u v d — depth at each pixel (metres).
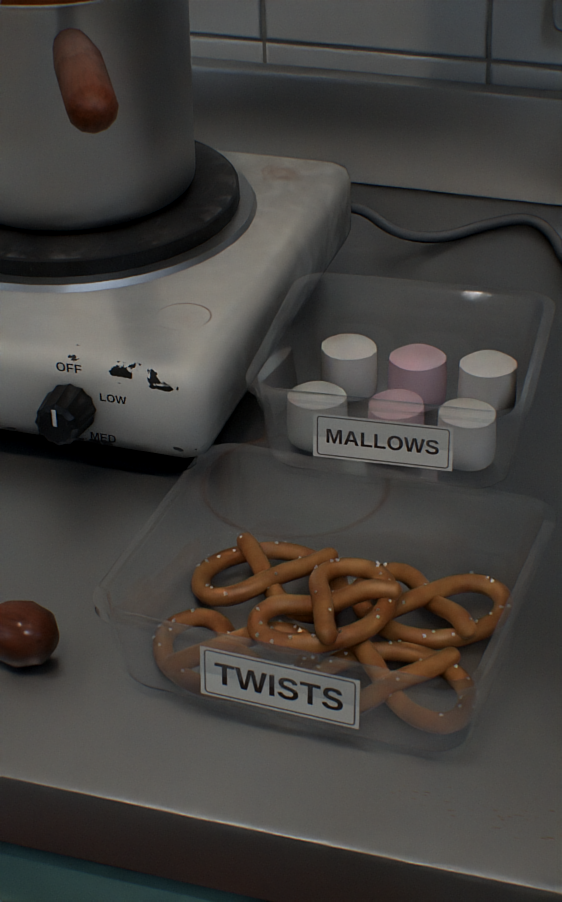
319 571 0.830
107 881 0.791
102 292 0.973
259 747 0.769
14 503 0.929
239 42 1.252
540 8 1.174
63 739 0.777
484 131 1.197
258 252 1.009
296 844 0.725
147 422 0.920
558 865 0.707
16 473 0.953
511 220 1.182
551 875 0.703
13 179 0.982
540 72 1.196
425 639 0.810
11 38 0.937
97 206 0.989
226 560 0.865
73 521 0.914
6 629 0.801
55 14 0.928
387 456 0.916
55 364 0.922
